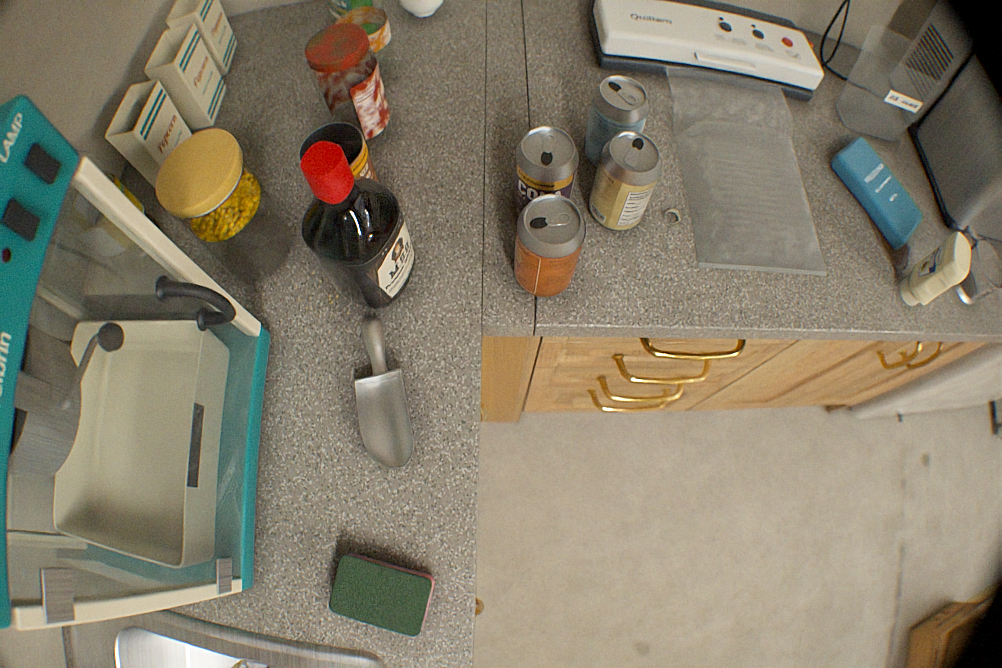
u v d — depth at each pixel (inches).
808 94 26.01
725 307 23.18
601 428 57.17
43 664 16.75
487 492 55.77
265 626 19.82
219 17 26.98
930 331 22.07
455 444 22.00
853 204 24.66
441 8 30.14
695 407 49.46
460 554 20.62
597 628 50.49
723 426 56.31
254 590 20.34
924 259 20.94
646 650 49.20
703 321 23.03
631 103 21.23
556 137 20.83
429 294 24.04
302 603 20.15
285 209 25.87
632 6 25.46
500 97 27.36
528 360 34.51
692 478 54.82
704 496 54.10
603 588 51.86
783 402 47.94
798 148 25.88
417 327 23.60
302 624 19.85
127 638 20.09
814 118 26.63
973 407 53.29
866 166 23.90
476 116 27.00
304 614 20.00
